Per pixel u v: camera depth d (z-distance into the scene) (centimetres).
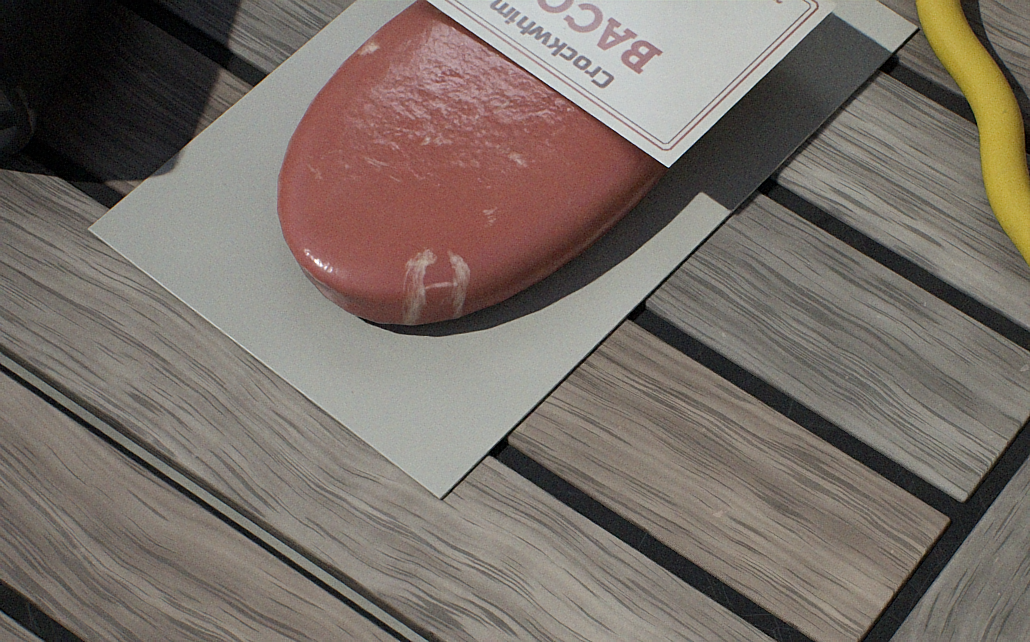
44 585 57.8
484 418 60.2
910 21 66.6
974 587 58.4
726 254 62.8
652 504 59.3
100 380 60.5
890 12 66.6
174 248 62.4
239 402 60.3
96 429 60.8
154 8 66.4
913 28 66.4
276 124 64.3
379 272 60.0
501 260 60.5
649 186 62.5
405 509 59.0
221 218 62.8
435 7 64.1
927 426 60.5
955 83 65.7
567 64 62.9
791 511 59.3
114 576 58.0
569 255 61.5
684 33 63.4
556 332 61.4
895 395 60.9
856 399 60.8
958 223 63.5
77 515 58.8
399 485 59.3
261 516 58.9
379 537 58.6
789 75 65.5
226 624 57.5
